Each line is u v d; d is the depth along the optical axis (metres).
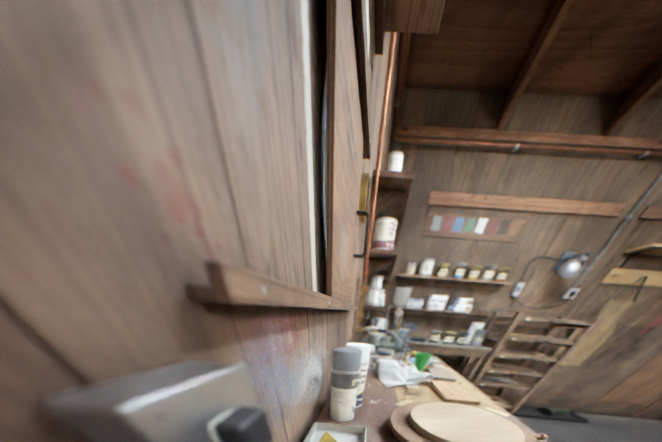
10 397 0.071
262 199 0.183
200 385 0.102
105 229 0.087
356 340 1.430
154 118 0.096
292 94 0.201
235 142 0.144
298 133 0.222
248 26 0.138
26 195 0.067
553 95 1.150
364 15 0.283
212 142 0.127
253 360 0.213
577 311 1.892
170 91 0.101
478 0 0.882
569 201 1.413
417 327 2.129
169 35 0.096
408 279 1.822
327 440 0.401
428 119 1.242
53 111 0.069
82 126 0.076
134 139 0.091
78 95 0.074
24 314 0.070
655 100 1.133
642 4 0.857
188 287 0.125
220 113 0.129
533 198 1.418
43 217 0.071
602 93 1.128
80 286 0.082
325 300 0.342
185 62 0.105
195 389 0.099
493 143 1.256
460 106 1.201
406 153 1.340
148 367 0.113
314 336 0.415
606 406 2.616
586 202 1.409
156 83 0.095
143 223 0.099
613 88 1.105
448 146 1.305
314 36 0.241
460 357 2.322
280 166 0.201
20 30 0.061
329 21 0.231
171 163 0.107
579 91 1.128
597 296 1.797
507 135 1.250
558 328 2.011
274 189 0.197
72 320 0.082
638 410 2.615
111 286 0.092
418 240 1.641
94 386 0.088
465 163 1.347
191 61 0.107
